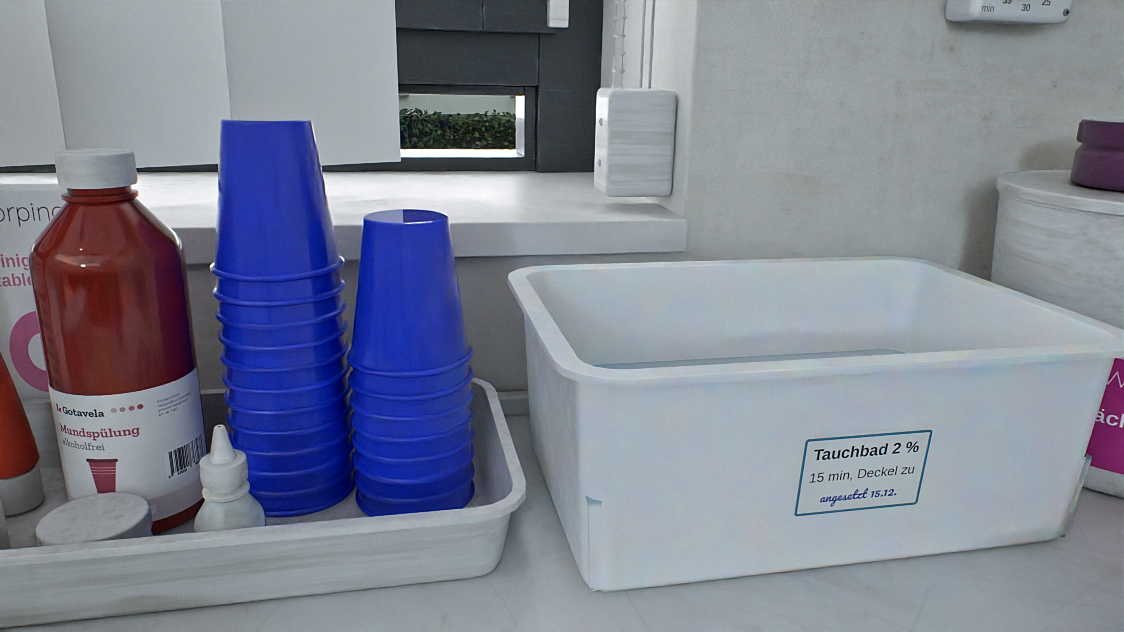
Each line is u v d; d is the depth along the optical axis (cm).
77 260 37.0
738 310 54.9
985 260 64.1
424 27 71.7
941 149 60.5
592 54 77.6
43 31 54.4
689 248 58.5
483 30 72.9
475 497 46.3
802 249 60.4
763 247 59.7
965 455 40.0
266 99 55.4
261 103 55.2
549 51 76.7
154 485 41.0
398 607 37.2
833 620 37.0
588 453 36.2
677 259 58.5
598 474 36.2
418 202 60.7
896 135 59.4
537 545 42.3
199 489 43.4
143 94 54.9
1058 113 61.7
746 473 37.5
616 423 35.2
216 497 36.6
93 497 38.8
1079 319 43.3
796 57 56.1
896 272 56.7
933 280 54.5
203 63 56.9
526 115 79.1
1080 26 60.0
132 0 53.3
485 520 37.0
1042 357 37.7
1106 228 45.1
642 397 34.9
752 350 55.8
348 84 59.2
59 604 34.9
